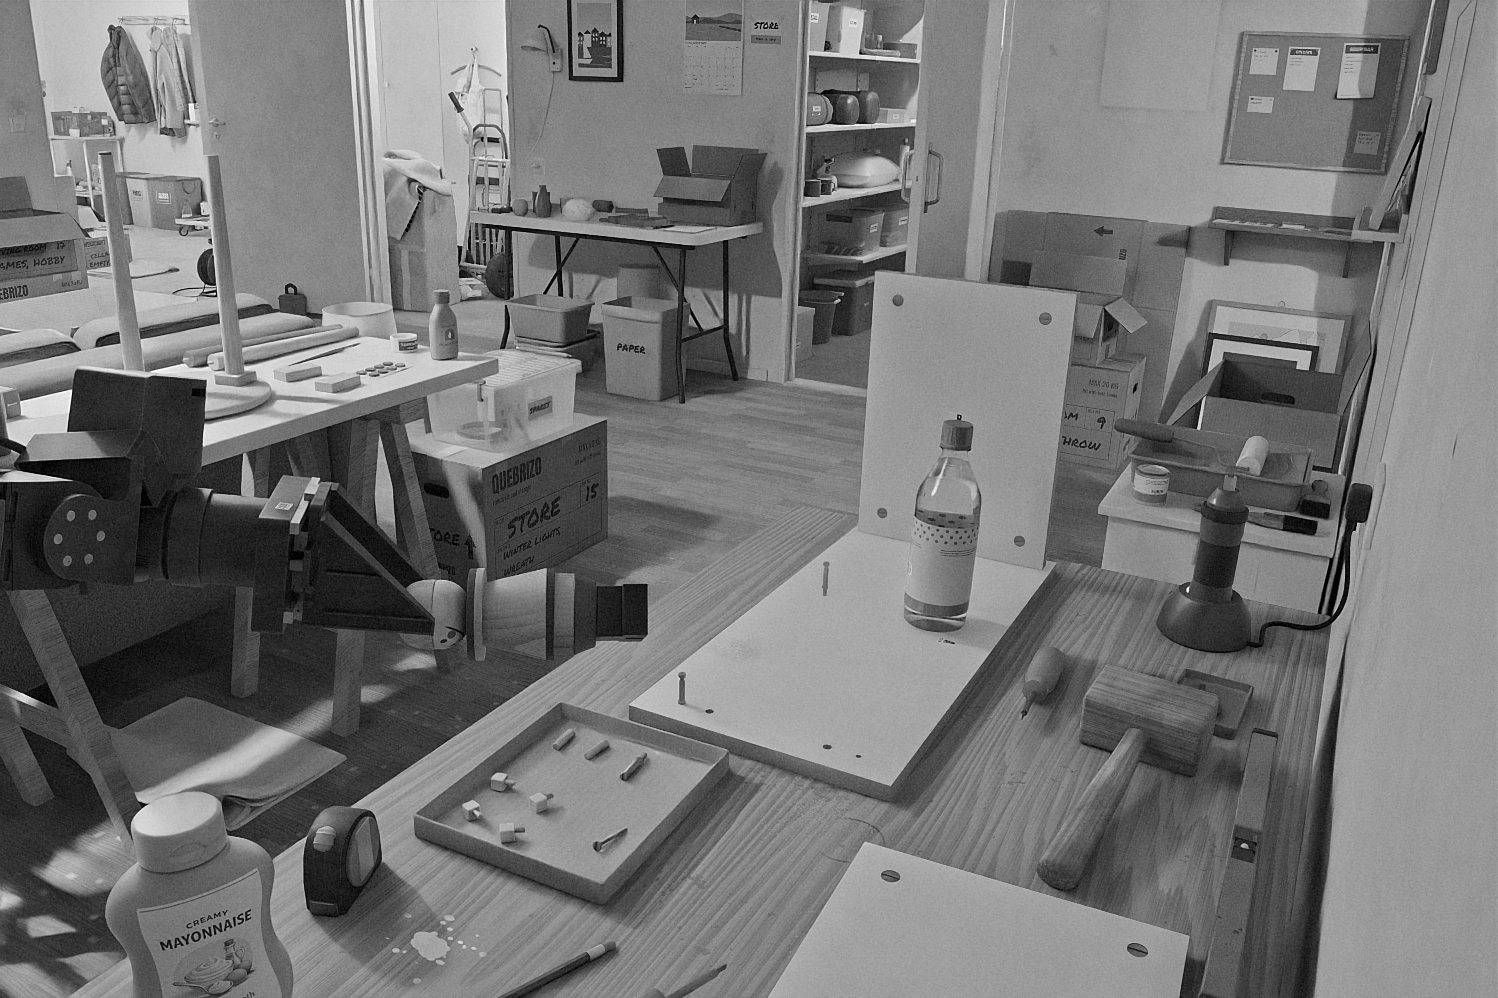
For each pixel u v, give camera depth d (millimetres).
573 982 836
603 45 5440
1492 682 397
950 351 1498
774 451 4536
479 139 7650
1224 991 776
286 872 937
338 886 880
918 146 4000
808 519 1726
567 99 5635
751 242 5398
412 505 2579
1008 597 1445
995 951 854
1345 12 4052
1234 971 794
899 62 6669
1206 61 4305
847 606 1406
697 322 5273
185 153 9894
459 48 7550
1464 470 600
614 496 4005
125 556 654
